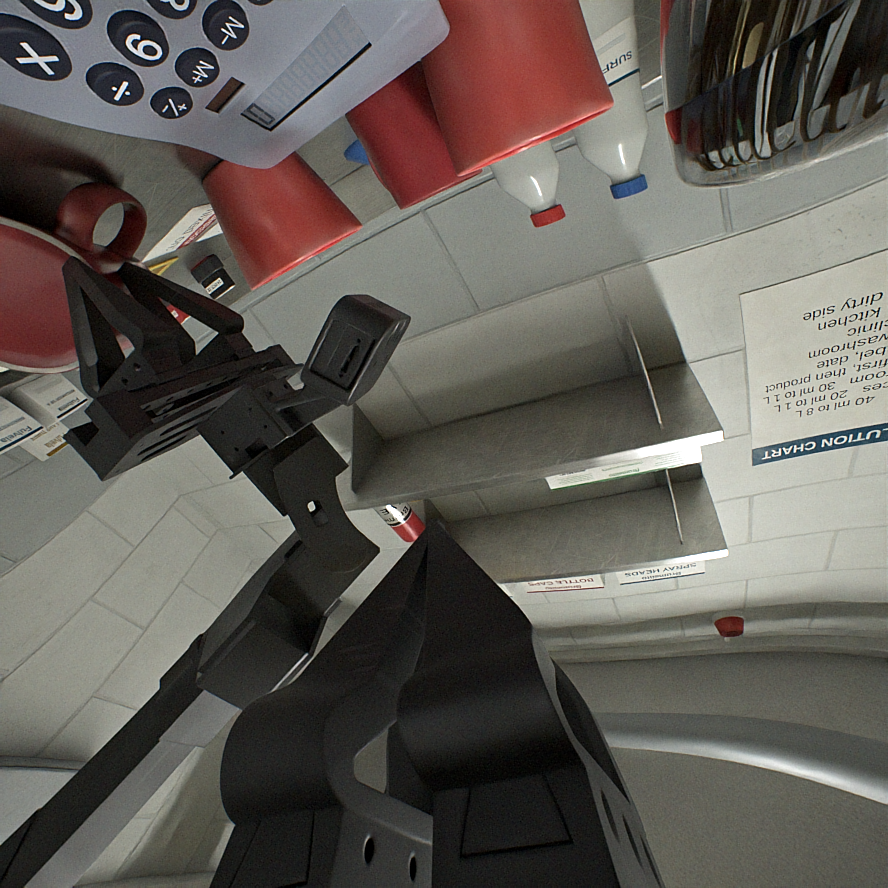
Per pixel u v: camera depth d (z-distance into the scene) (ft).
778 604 3.386
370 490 2.464
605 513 2.714
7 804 2.382
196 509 4.424
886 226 1.430
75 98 0.391
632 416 1.906
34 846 0.532
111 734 3.082
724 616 3.583
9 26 0.320
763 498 2.549
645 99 1.330
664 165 1.460
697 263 1.696
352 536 0.687
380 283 2.142
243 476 3.688
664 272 1.769
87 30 0.344
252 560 4.940
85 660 3.057
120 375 0.528
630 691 4.337
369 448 2.759
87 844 0.520
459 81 0.609
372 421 2.848
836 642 3.521
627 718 3.446
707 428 1.602
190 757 3.515
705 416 1.661
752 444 2.276
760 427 2.183
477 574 0.256
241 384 0.598
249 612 0.568
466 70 0.591
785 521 2.646
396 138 0.879
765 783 3.228
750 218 1.507
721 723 3.060
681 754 3.597
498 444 2.244
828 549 2.746
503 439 2.261
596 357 2.168
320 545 0.664
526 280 1.969
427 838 0.176
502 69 0.572
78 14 0.326
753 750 2.860
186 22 0.372
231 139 0.570
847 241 1.480
